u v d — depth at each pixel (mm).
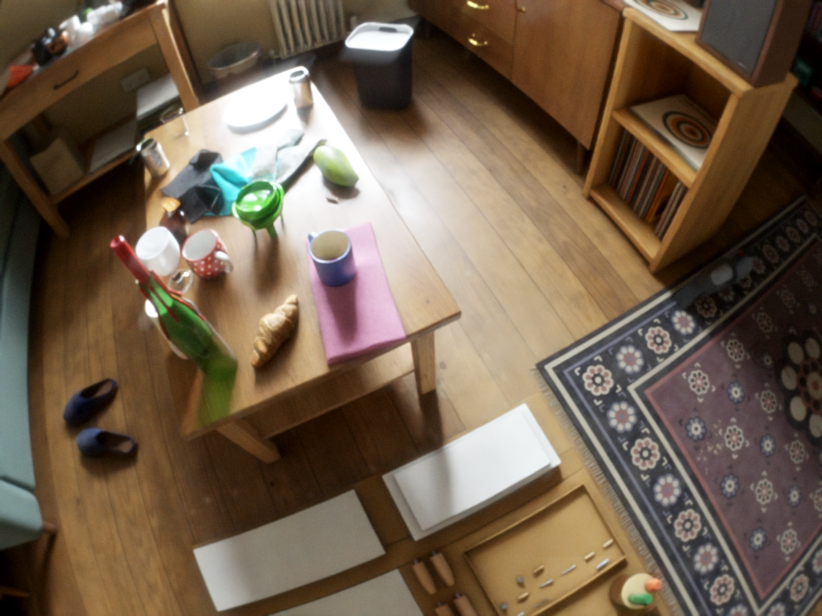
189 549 1035
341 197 1059
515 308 1401
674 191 1278
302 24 1988
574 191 1652
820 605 732
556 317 1378
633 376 1253
